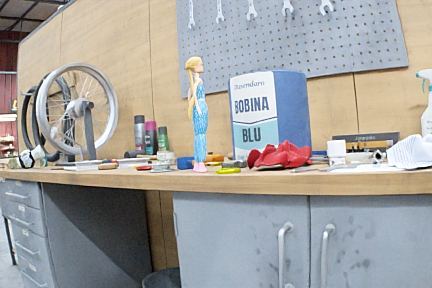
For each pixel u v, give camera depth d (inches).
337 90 50.39
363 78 47.66
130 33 78.20
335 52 49.41
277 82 36.43
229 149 63.15
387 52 44.30
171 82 70.83
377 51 45.26
